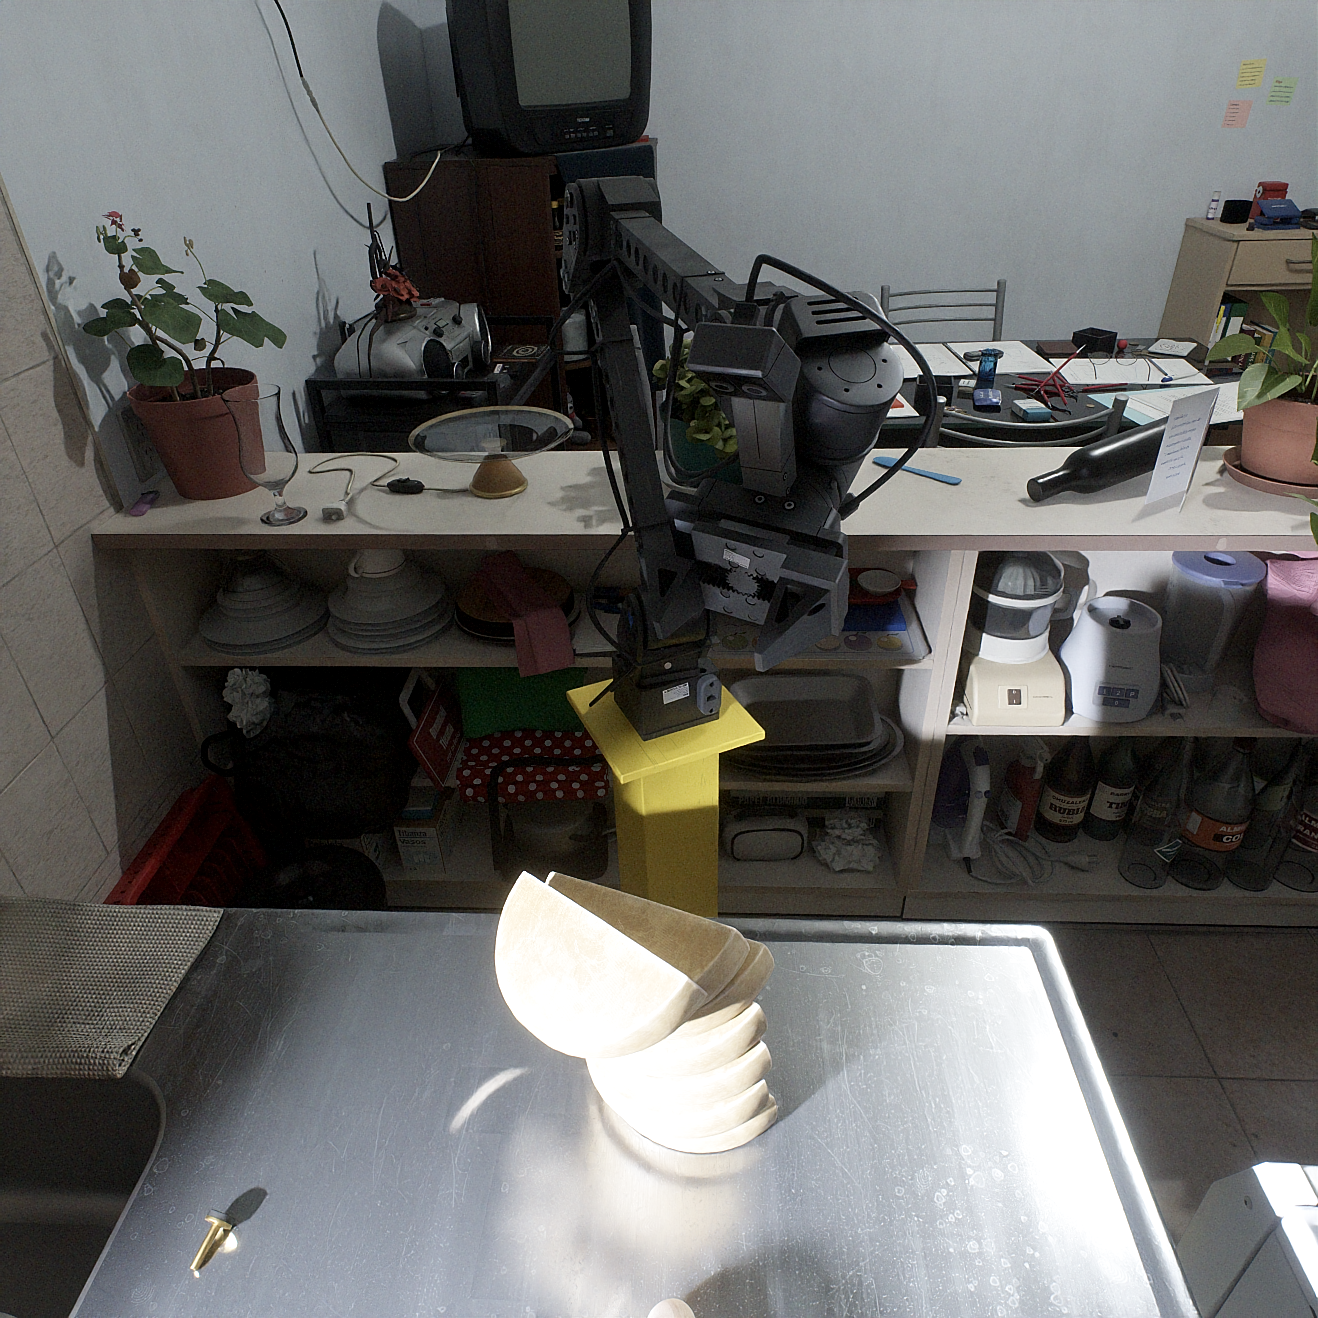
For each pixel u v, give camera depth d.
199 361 1.677
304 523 1.389
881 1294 0.524
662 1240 0.551
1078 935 1.794
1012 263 3.231
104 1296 0.535
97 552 1.397
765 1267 0.537
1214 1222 0.659
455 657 1.544
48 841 1.295
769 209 3.178
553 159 2.575
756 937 0.736
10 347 1.222
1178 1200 1.379
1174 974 1.712
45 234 1.288
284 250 2.010
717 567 0.548
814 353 0.490
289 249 2.033
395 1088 0.638
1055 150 3.038
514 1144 0.603
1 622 1.208
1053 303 3.295
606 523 1.357
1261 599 1.655
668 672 1.007
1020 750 1.866
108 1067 0.644
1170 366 2.387
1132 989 1.688
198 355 1.673
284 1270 0.544
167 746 1.579
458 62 2.506
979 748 1.721
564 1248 0.549
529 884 0.552
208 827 1.638
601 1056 0.483
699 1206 0.567
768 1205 0.566
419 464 1.581
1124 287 3.254
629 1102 0.570
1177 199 3.097
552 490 1.468
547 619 1.517
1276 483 1.353
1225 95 2.932
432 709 1.696
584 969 0.500
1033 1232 0.549
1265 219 2.865
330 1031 0.678
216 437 1.420
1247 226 2.937
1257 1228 0.608
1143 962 1.737
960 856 1.815
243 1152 0.604
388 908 1.904
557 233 2.710
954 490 1.420
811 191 3.141
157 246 1.549
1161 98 2.945
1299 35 2.839
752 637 1.539
